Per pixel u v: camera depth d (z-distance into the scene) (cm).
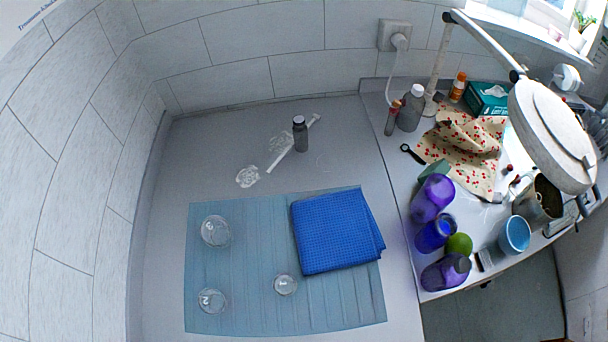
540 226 37.2
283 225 50.1
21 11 10.5
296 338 37.4
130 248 42.7
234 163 59.9
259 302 41.4
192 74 60.6
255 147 62.2
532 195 38.1
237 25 51.1
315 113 67.6
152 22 44.8
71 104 28.7
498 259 40.8
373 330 37.2
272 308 40.7
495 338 87.6
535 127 20.2
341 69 65.6
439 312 106.2
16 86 14.5
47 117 22.7
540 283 98.1
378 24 53.8
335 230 47.5
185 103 68.5
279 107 69.8
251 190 55.4
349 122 65.1
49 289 17.6
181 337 36.8
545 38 46.4
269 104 70.9
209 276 44.3
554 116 20.2
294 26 53.4
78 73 29.6
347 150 60.0
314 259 44.4
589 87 64.0
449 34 45.5
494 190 50.5
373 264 44.3
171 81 60.9
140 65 52.5
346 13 51.3
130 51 47.0
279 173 57.5
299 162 58.9
